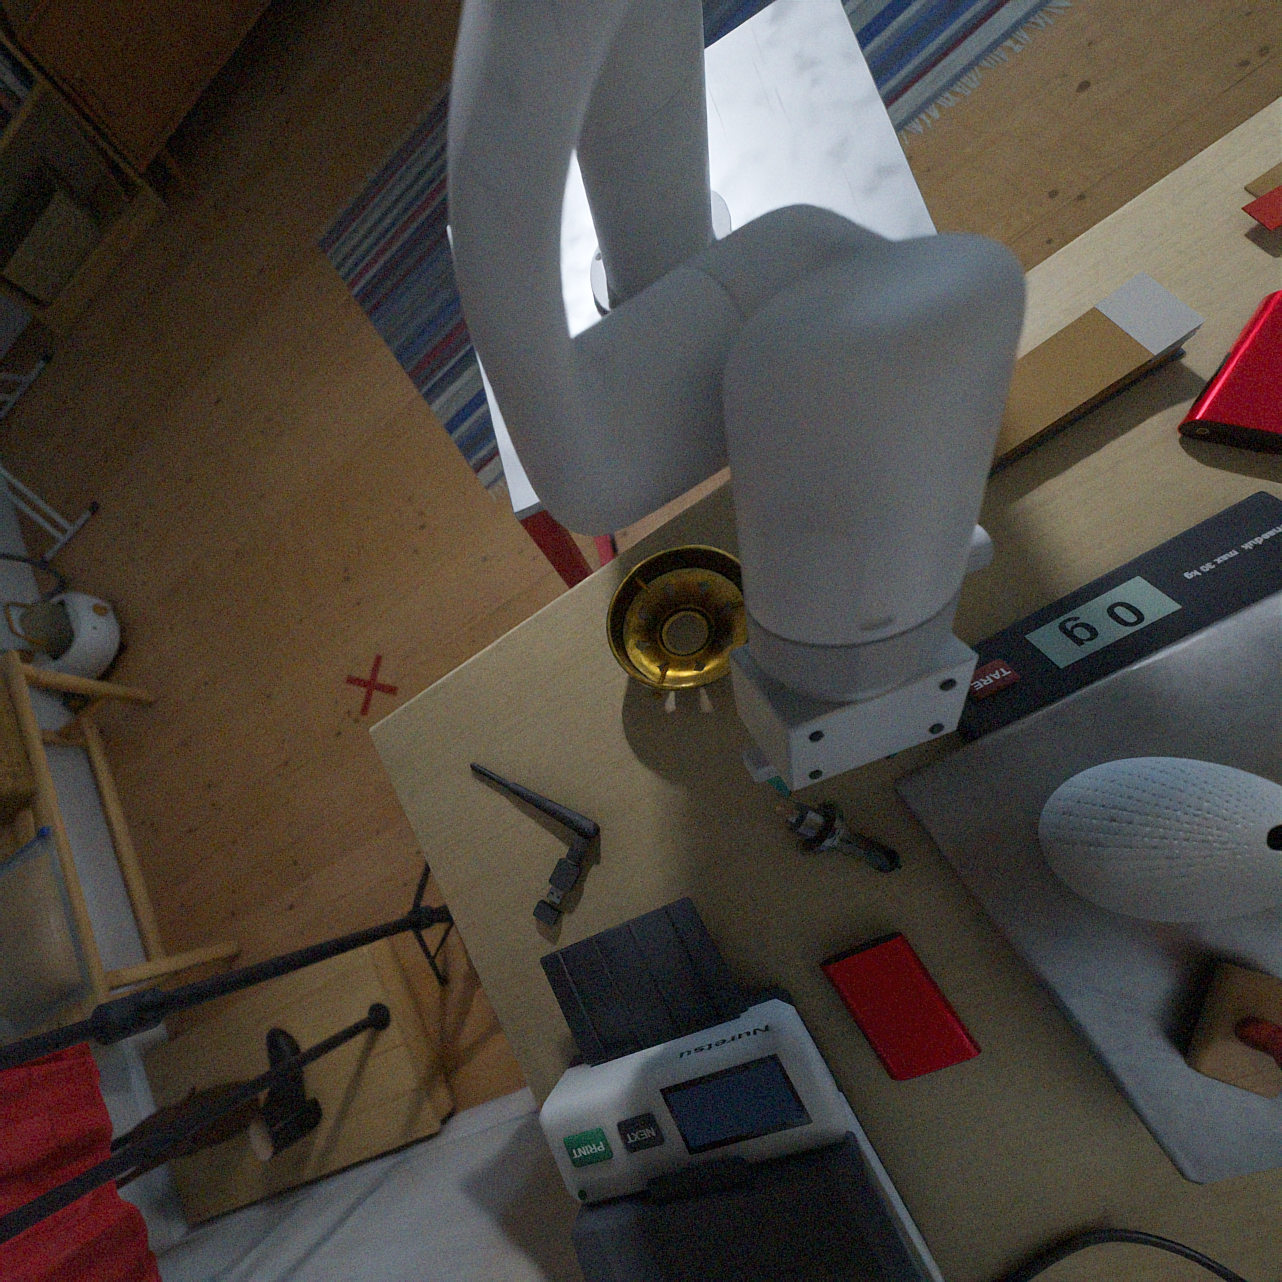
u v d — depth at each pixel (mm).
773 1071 328
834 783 417
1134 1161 340
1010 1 1155
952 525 183
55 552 2322
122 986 1448
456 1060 1459
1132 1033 316
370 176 1811
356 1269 918
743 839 438
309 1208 1342
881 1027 380
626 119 394
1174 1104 307
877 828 404
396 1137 1367
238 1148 1555
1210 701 314
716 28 1395
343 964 1466
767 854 431
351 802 1653
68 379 2402
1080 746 334
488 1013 1435
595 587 501
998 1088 367
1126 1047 317
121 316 2287
